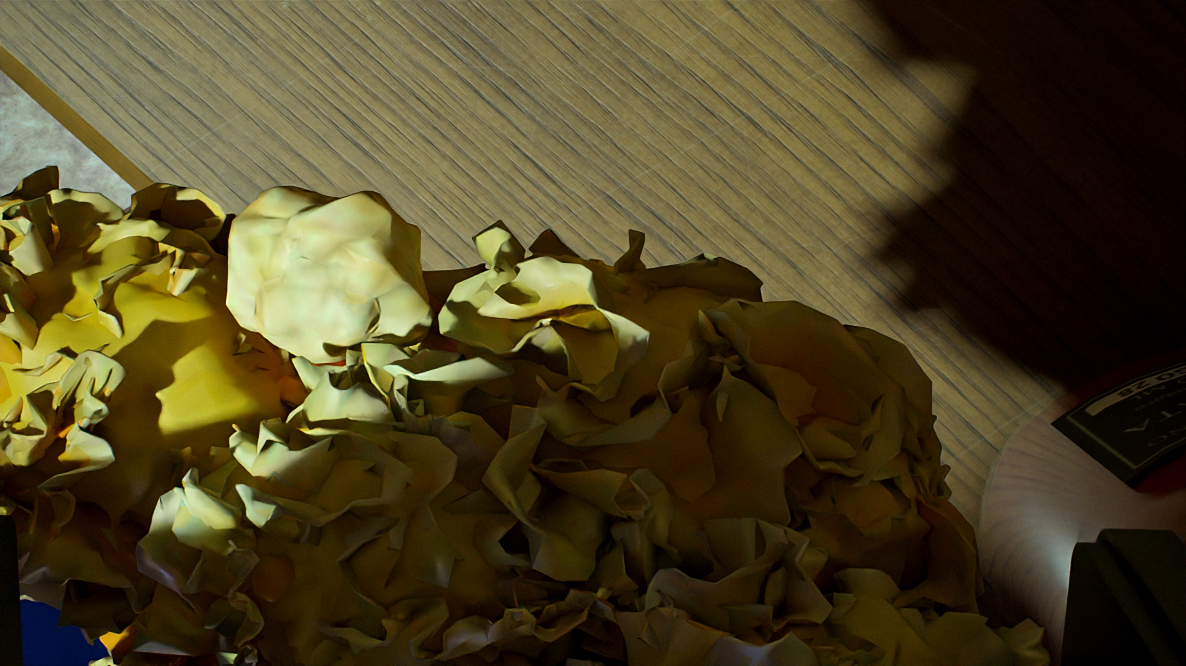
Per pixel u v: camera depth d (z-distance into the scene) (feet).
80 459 0.569
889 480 0.575
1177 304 1.387
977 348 1.391
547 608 0.516
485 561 0.513
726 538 0.537
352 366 0.545
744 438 0.547
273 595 0.518
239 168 1.368
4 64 1.365
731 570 0.536
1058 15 1.353
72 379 0.557
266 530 0.517
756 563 0.514
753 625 0.520
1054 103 1.363
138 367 0.576
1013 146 1.368
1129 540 0.546
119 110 1.361
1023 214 1.376
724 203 1.373
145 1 1.349
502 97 1.360
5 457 0.567
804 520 0.558
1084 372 1.394
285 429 0.540
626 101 1.361
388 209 0.565
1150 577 0.520
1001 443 1.402
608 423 0.553
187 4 1.349
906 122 1.365
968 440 1.402
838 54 1.357
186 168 1.367
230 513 0.512
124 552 0.598
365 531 0.508
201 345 0.586
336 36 1.353
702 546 0.547
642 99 1.361
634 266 0.612
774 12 1.352
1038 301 1.386
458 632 0.509
